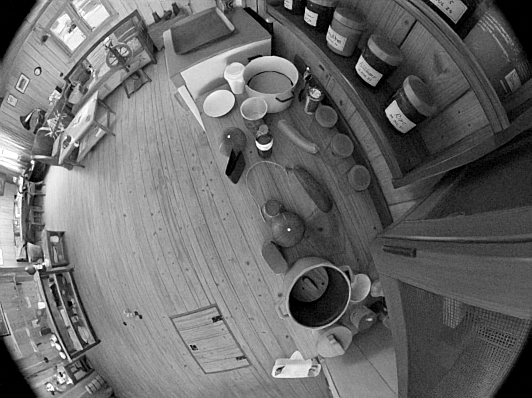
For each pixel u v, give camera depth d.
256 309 1.359
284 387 1.205
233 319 1.346
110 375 1.107
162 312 1.350
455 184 0.156
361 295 0.494
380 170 0.523
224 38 0.570
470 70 0.055
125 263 1.420
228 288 1.389
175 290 1.386
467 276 0.053
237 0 2.049
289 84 0.631
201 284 1.395
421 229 0.132
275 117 0.665
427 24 0.072
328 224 0.604
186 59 0.557
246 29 0.578
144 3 1.066
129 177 1.551
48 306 0.611
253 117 0.658
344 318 0.551
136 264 1.420
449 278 0.072
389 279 0.169
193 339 1.310
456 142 0.191
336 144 0.529
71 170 1.618
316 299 0.541
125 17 1.049
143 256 1.433
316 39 0.333
